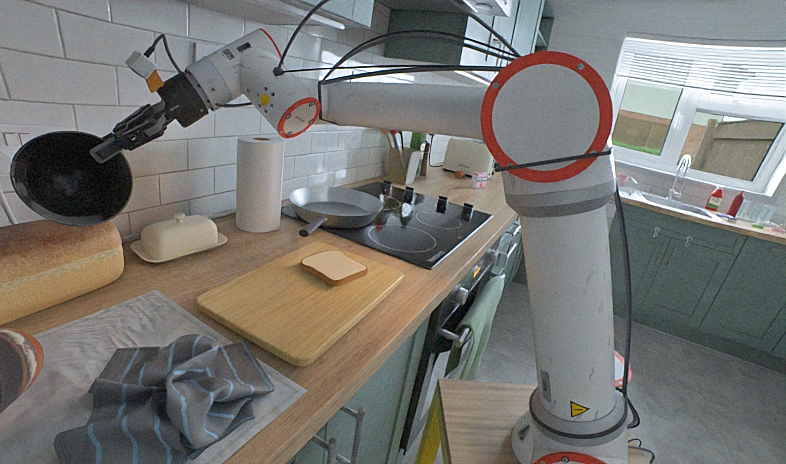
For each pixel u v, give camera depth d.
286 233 0.919
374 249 0.911
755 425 1.727
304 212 0.968
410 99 0.531
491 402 0.703
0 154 0.504
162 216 0.801
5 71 0.511
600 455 0.369
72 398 0.376
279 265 0.727
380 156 1.629
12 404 0.362
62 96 0.570
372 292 0.690
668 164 2.764
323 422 0.449
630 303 0.413
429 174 1.893
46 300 0.489
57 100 0.566
